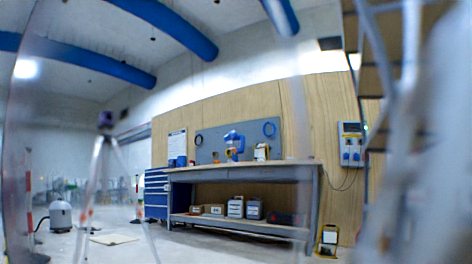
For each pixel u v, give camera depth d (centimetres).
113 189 985.6
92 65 860.1
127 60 1017.8
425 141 43.6
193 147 319.6
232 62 748.0
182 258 161.3
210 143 292.2
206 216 248.1
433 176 9.5
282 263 141.0
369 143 79.9
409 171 15.8
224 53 764.0
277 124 212.1
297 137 198.3
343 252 158.1
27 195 11.7
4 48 543.8
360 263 30.0
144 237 242.6
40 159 1364.4
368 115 125.8
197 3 538.0
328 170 177.3
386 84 31.1
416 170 13.5
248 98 235.1
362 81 66.8
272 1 32.5
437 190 9.2
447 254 32.3
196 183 301.1
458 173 6.7
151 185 336.0
